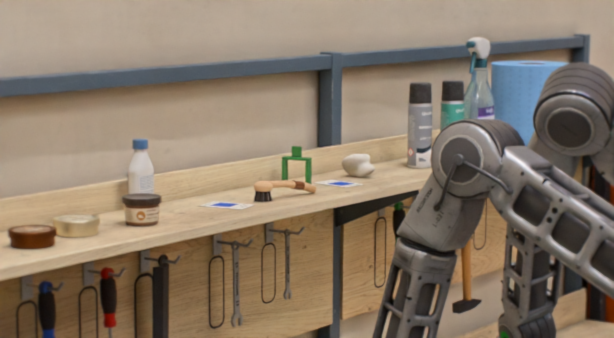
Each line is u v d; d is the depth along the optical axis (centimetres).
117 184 246.6
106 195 244.7
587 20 397.6
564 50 388.2
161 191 255.8
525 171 188.2
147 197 232.6
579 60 389.4
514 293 225.6
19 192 236.2
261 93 284.8
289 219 288.0
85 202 240.9
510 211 189.5
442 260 198.8
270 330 286.5
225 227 237.4
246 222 241.8
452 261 200.3
